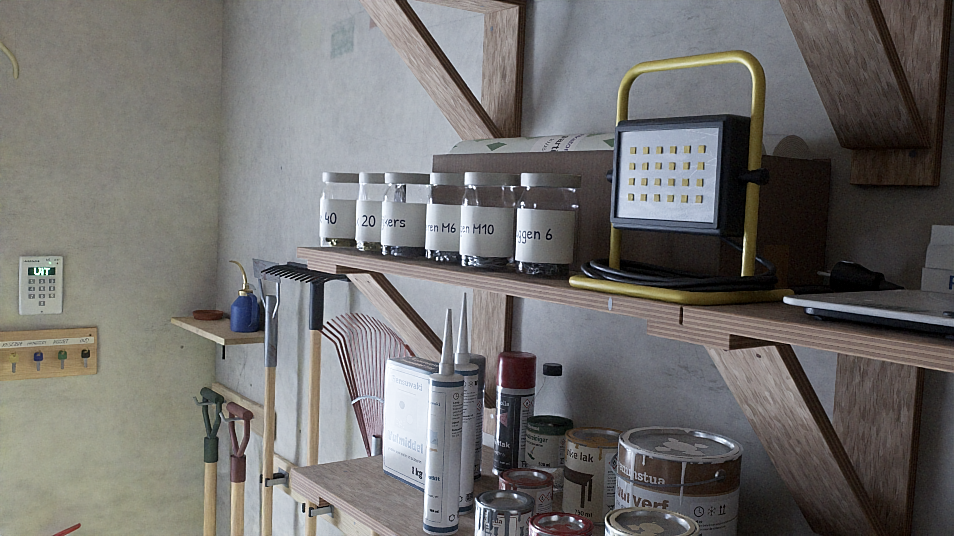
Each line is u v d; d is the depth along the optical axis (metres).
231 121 2.665
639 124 0.930
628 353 1.380
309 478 1.432
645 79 1.346
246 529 2.607
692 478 1.076
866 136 1.006
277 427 2.423
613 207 0.957
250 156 2.552
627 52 1.375
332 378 2.163
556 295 0.949
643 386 1.356
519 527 1.106
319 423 2.222
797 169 1.050
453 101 1.540
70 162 2.496
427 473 1.217
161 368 2.695
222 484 2.756
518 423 1.470
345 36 2.094
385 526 1.239
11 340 2.429
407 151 1.882
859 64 0.943
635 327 1.368
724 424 1.235
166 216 2.666
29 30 2.405
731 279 0.828
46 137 2.453
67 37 2.463
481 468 1.524
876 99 0.961
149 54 2.598
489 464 1.549
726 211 0.848
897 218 1.034
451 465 1.208
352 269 1.405
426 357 1.590
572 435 1.304
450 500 1.212
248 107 2.561
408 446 1.415
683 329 0.837
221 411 2.602
